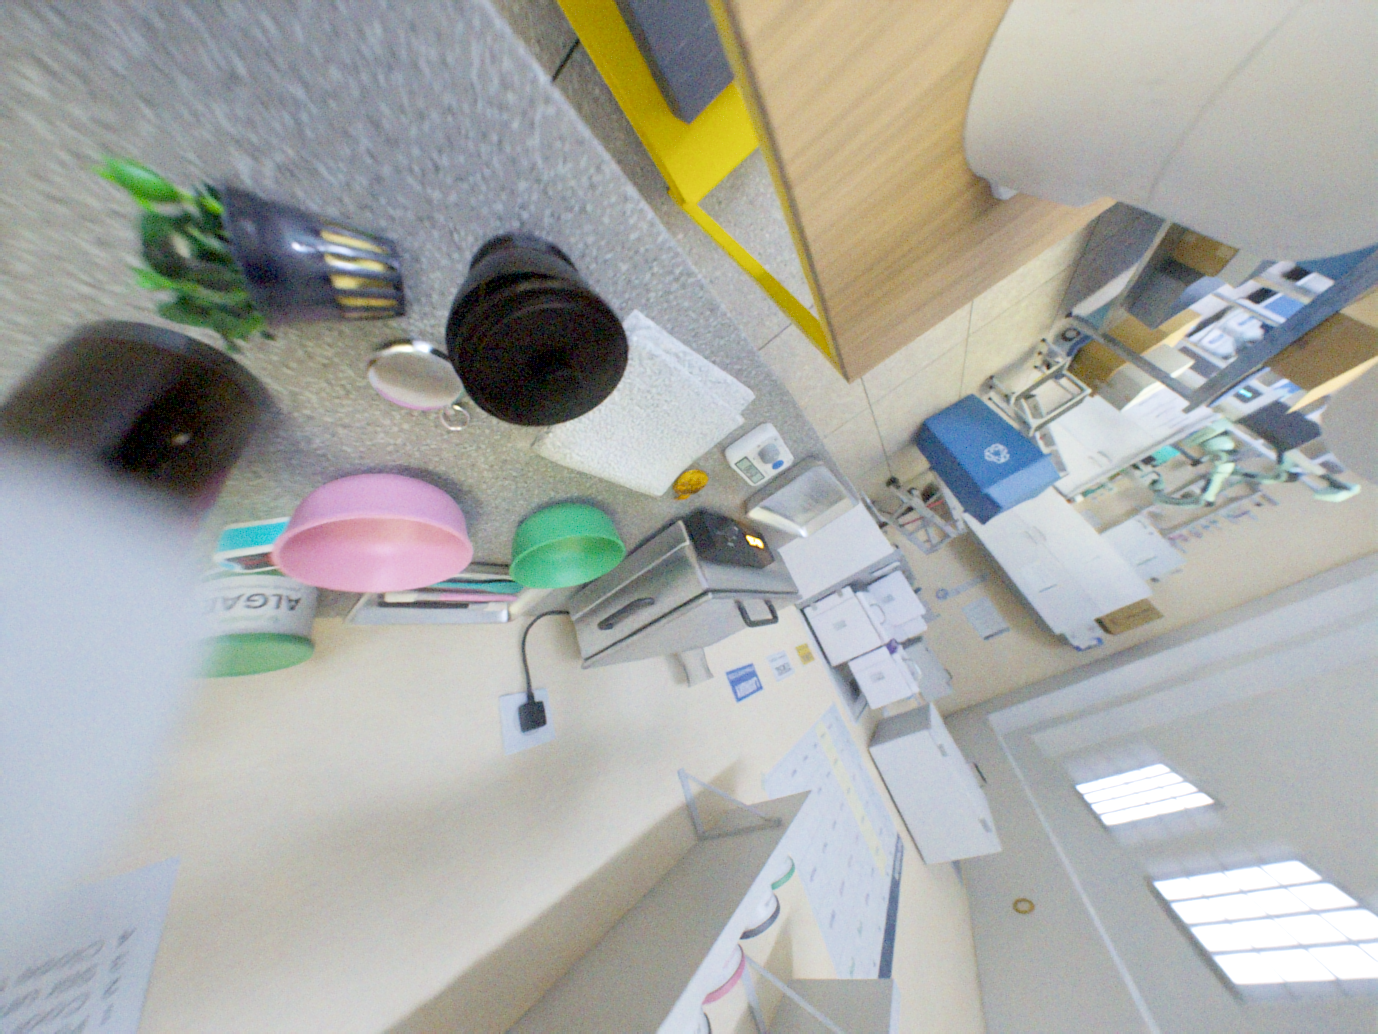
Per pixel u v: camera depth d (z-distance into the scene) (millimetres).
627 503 423
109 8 82
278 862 272
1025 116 206
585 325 146
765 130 213
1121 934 1173
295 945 254
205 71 96
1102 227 1477
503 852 399
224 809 265
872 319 379
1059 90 186
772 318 1304
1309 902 1109
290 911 262
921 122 227
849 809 1092
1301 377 1177
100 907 202
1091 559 3065
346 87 110
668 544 478
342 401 201
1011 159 234
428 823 363
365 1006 261
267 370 171
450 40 111
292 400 188
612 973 342
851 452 2538
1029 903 1273
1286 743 1761
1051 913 1197
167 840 237
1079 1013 884
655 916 420
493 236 165
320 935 266
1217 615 2795
